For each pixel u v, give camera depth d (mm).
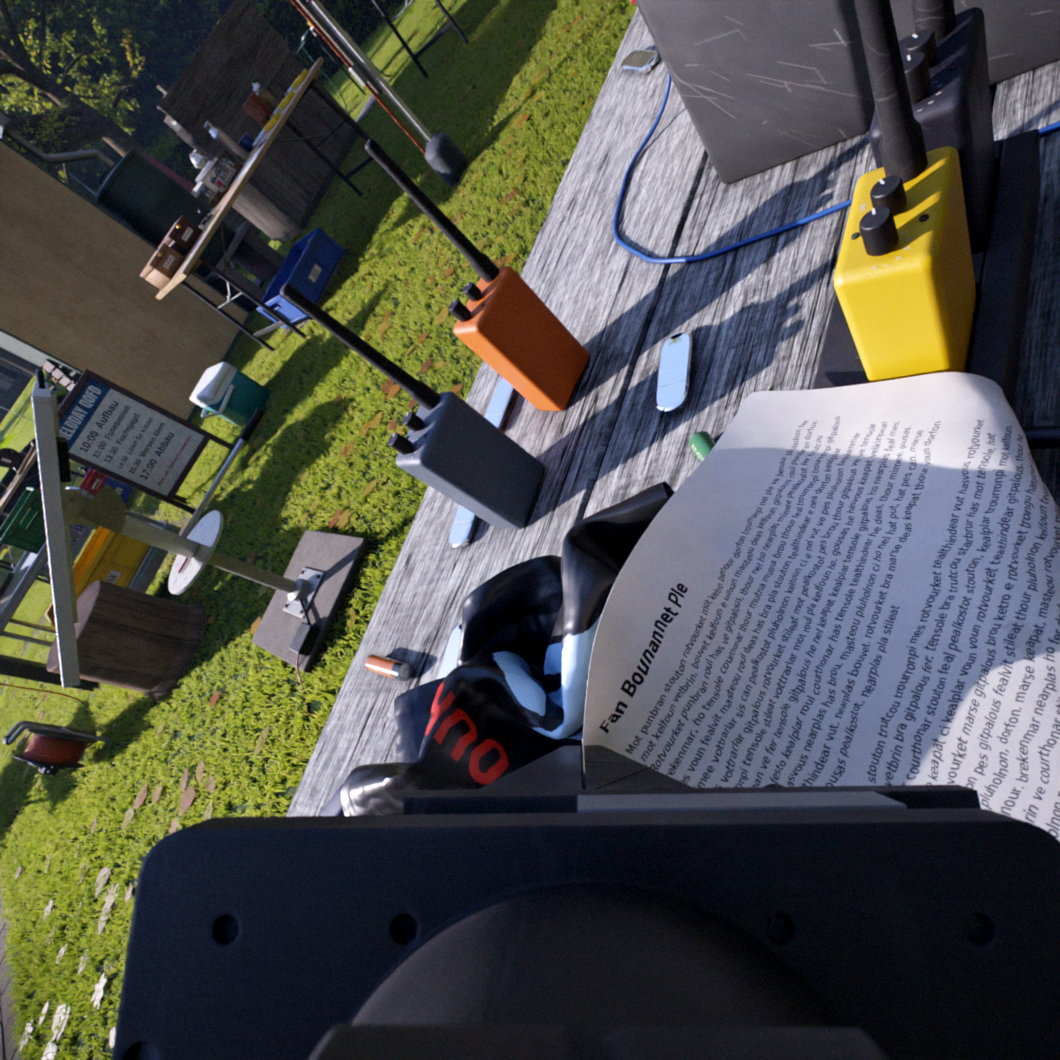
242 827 65
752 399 281
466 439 388
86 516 1558
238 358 4718
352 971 60
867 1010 57
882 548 201
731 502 235
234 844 64
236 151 3752
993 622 173
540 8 3663
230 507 3271
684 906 58
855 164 385
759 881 60
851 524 211
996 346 238
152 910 63
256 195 5142
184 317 4725
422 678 435
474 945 51
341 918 61
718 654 192
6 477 5724
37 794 3147
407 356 2576
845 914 59
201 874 63
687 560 212
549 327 437
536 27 3523
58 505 1232
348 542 2098
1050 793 153
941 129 221
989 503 189
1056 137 303
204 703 2385
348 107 7030
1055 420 248
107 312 4356
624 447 406
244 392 3571
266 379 3900
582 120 2471
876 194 200
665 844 61
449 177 3184
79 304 4234
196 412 4835
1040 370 260
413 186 356
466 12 4989
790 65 367
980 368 238
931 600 185
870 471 220
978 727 165
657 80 616
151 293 4550
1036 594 172
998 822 60
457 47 4700
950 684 172
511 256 2345
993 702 166
